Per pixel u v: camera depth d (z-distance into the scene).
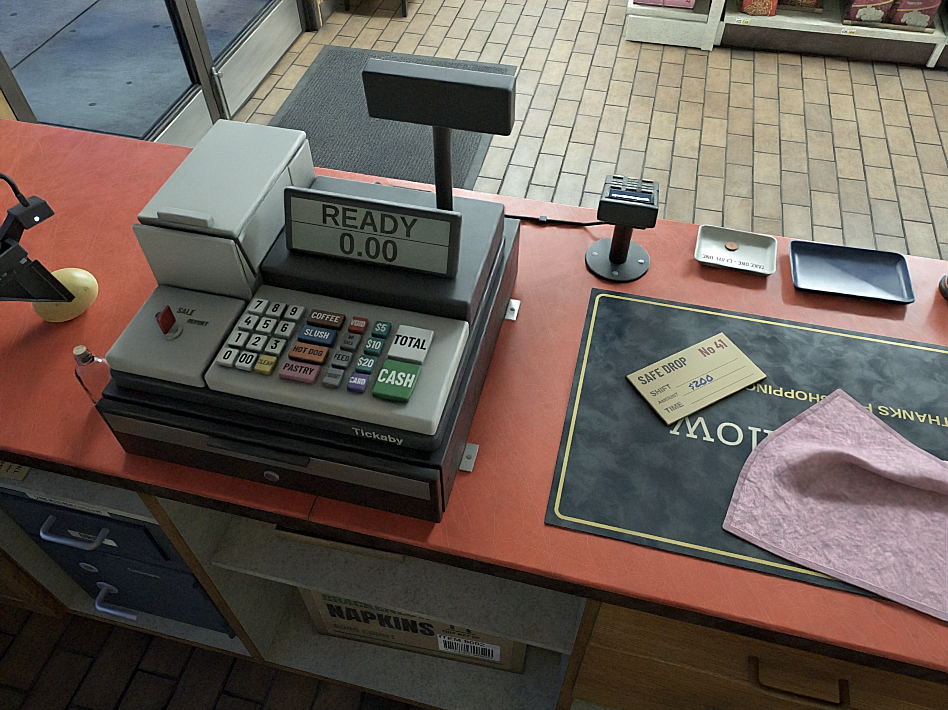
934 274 1.118
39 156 1.331
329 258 0.892
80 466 0.915
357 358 0.819
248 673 1.634
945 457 0.908
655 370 0.994
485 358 0.957
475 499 0.877
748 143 2.921
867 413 0.949
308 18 3.498
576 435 0.932
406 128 2.995
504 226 1.037
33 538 1.380
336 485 0.842
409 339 0.825
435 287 0.859
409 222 0.839
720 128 2.991
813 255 1.143
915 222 2.603
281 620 1.588
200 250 0.838
